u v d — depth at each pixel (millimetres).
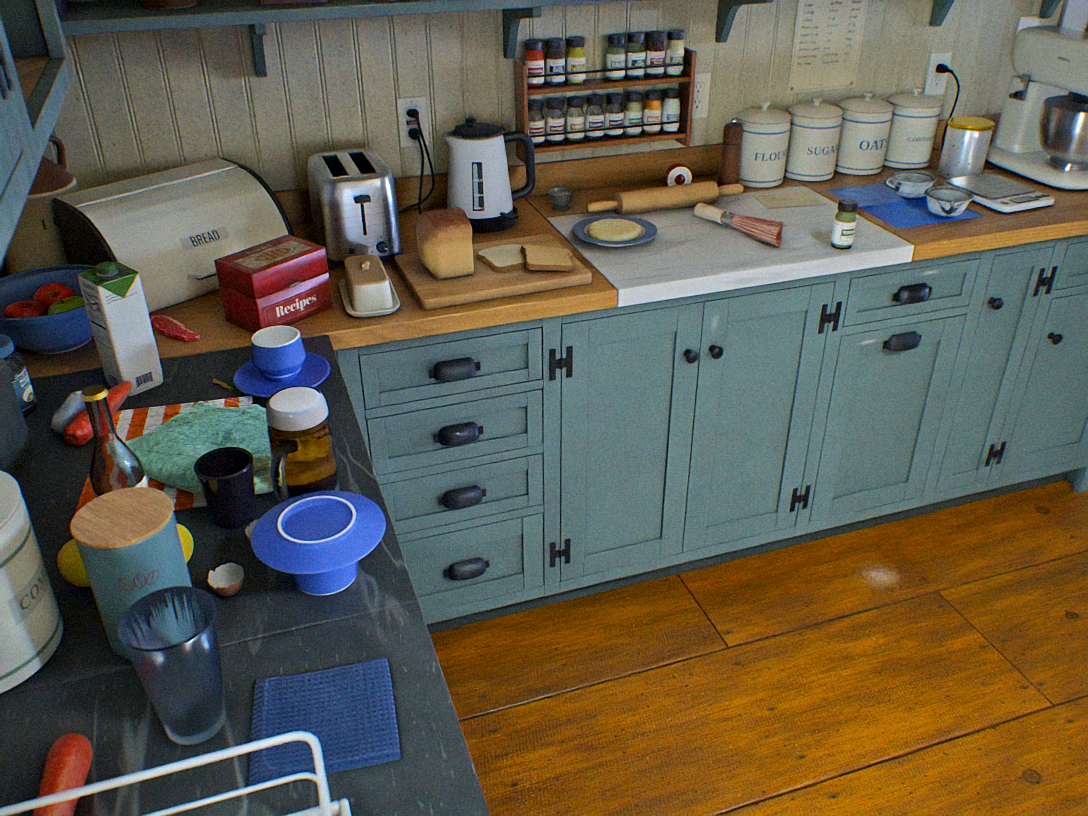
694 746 2068
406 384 1925
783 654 2299
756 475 2377
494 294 1887
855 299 2193
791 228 2223
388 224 2002
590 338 2008
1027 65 2506
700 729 2107
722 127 2538
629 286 1943
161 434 1406
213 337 1757
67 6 1847
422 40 2181
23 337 1624
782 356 2214
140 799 912
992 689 2200
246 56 2078
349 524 1133
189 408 1514
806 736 2089
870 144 2517
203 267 1899
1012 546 2641
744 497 2402
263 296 1727
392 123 2251
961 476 2630
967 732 2098
